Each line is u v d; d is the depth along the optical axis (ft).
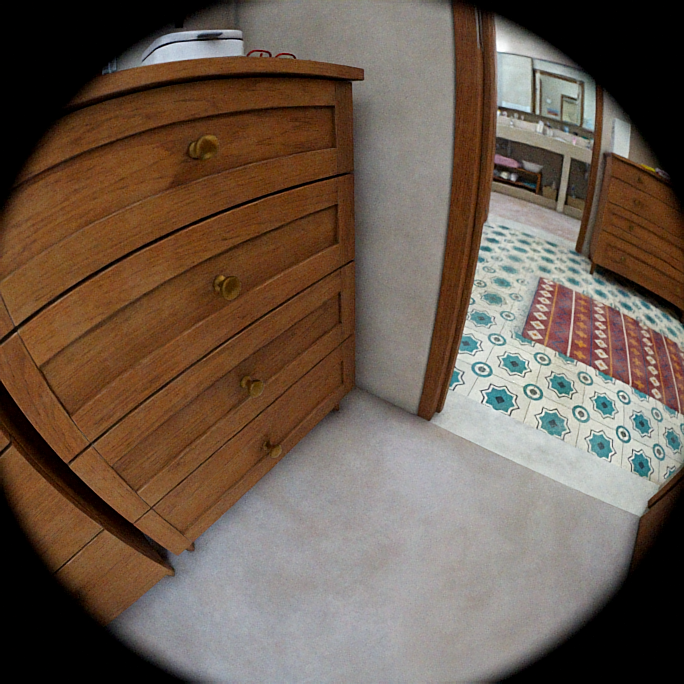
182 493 1.581
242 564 1.972
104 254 0.868
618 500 2.010
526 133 8.566
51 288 0.732
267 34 1.630
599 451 2.480
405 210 2.023
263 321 1.681
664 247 3.869
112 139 0.694
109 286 0.930
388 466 2.649
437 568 1.924
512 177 10.180
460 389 3.285
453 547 2.041
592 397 3.037
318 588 1.853
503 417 2.961
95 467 1.060
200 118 0.936
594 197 5.417
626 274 4.825
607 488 2.143
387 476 2.575
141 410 1.219
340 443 2.847
